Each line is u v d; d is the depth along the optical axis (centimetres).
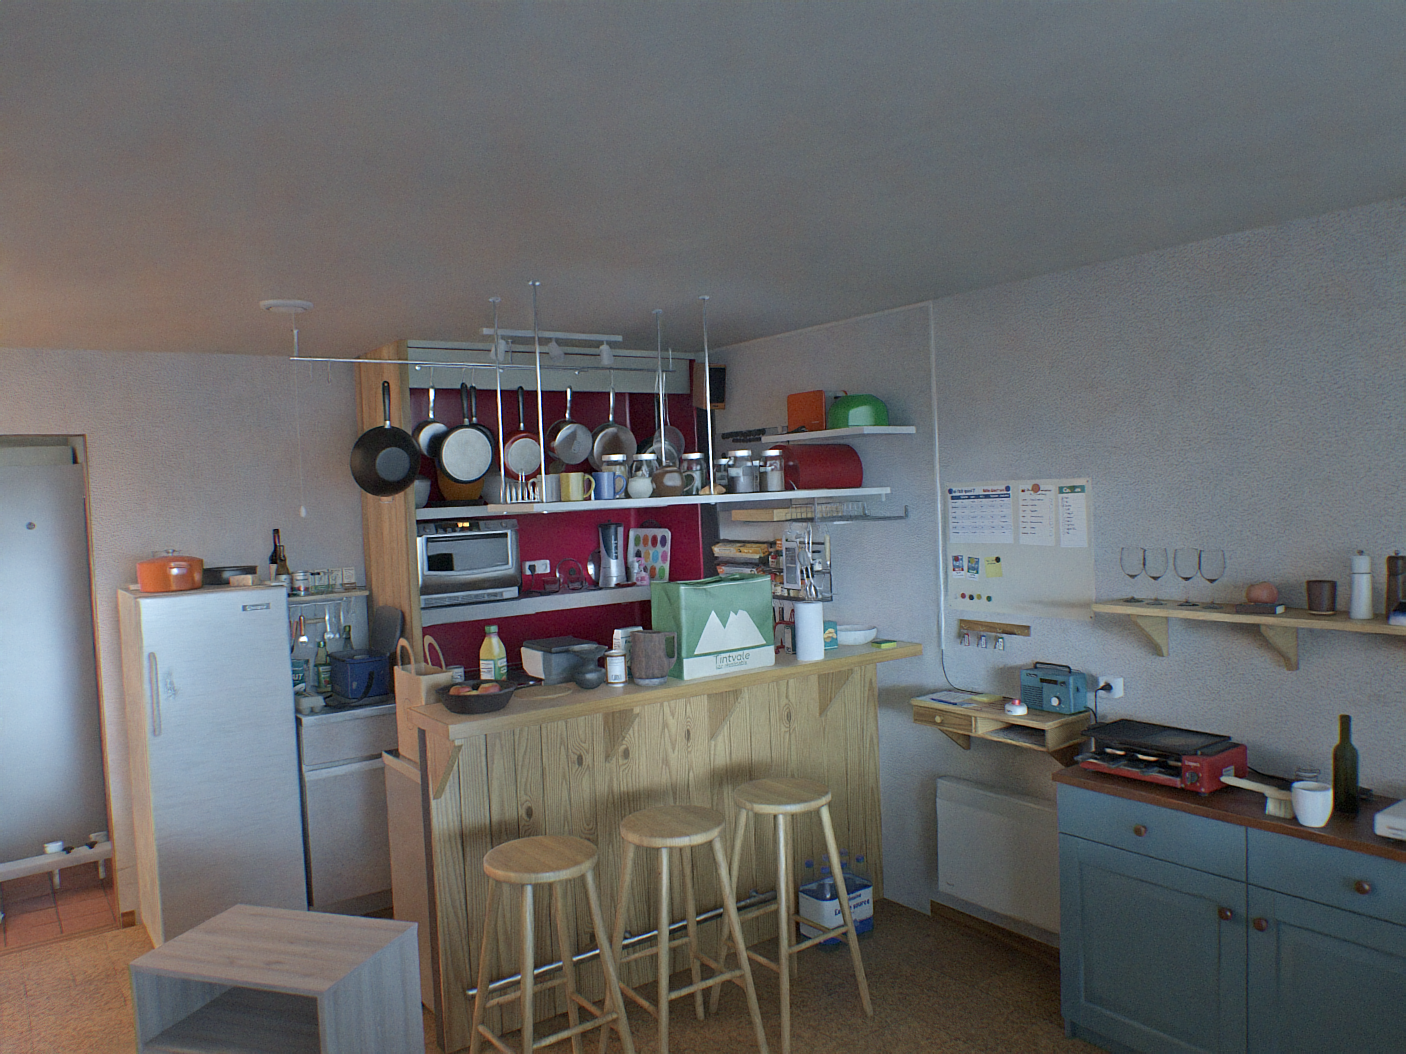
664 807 330.5
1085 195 257.4
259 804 409.8
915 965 377.0
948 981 363.6
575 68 167.9
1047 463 362.6
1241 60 173.9
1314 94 190.9
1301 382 291.3
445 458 443.0
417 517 476.9
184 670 393.8
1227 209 275.7
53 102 169.8
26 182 209.9
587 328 436.0
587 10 147.6
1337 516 285.5
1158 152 224.0
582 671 346.9
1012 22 156.8
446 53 159.8
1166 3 151.6
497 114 186.7
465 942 332.0
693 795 383.1
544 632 551.8
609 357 455.8
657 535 557.3
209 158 202.1
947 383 397.1
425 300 358.8
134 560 439.3
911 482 415.2
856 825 430.8
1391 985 242.8
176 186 218.5
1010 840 373.3
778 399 479.1
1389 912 242.5
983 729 365.4
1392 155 230.5
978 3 150.0
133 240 260.1
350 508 492.3
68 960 406.2
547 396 551.6
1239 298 304.2
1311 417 289.7
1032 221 282.2
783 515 426.1
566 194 239.2
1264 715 305.2
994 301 376.9
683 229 276.4
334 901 432.1
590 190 236.9
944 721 374.8
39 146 189.8
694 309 401.0
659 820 318.5
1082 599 353.1
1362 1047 248.7
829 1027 336.2
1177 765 302.1
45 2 136.1
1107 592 346.1
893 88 182.2
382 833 443.8
